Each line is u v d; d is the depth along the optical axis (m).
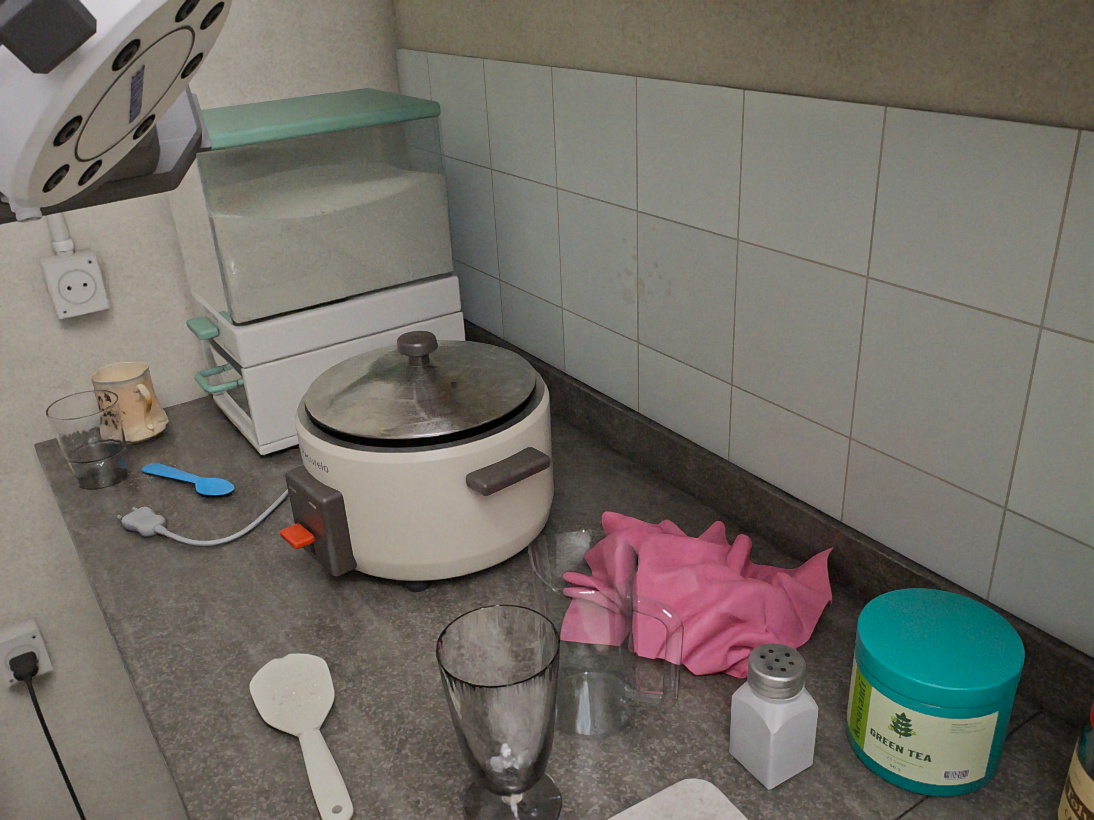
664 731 0.747
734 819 0.648
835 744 0.726
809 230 0.817
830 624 0.851
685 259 0.964
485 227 1.290
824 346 0.841
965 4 0.652
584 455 1.154
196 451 1.215
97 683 1.446
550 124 1.092
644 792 0.695
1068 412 0.669
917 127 0.702
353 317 1.179
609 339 1.119
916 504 0.807
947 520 0.784
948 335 0.732
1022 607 0.748
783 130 0.809
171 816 1.608
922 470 0.791
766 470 0.954
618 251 1.054
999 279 0.683
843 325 0.816
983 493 0.747
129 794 1.546
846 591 0.893
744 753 0.703
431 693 0.798
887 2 0.701
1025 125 0.635
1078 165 0.614
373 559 0.905
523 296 1.258
